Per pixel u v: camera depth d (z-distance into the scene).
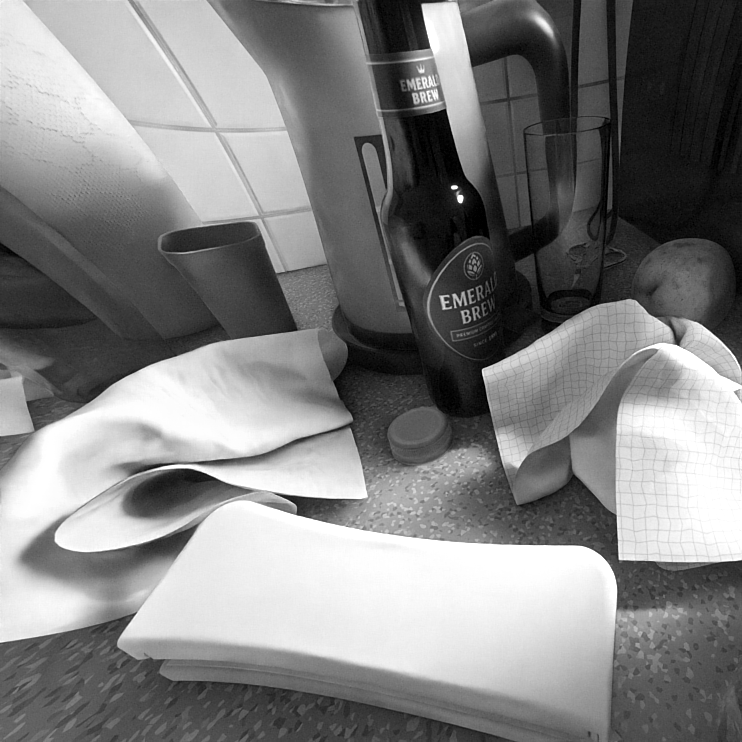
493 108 0.517
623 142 0.500
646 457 0.201
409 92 0.206
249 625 0.178
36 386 0.378
